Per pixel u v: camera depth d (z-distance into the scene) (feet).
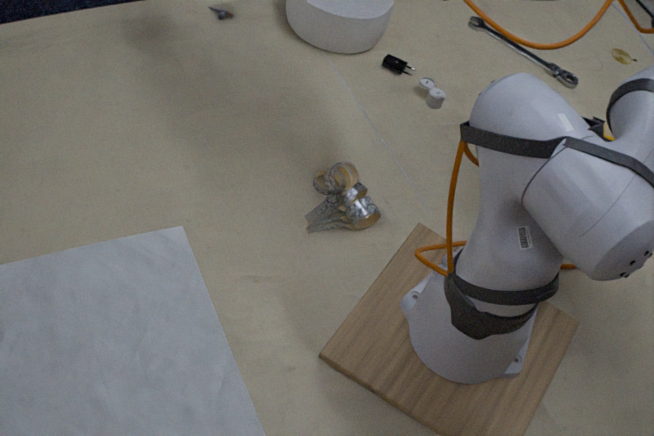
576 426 3.486
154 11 4.630
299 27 4.669
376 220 3.928
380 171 4.196
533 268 2.953
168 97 4.212
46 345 3.195
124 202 3.736
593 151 2.594
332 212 3.930
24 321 3.238
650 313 3.996
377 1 4.681
